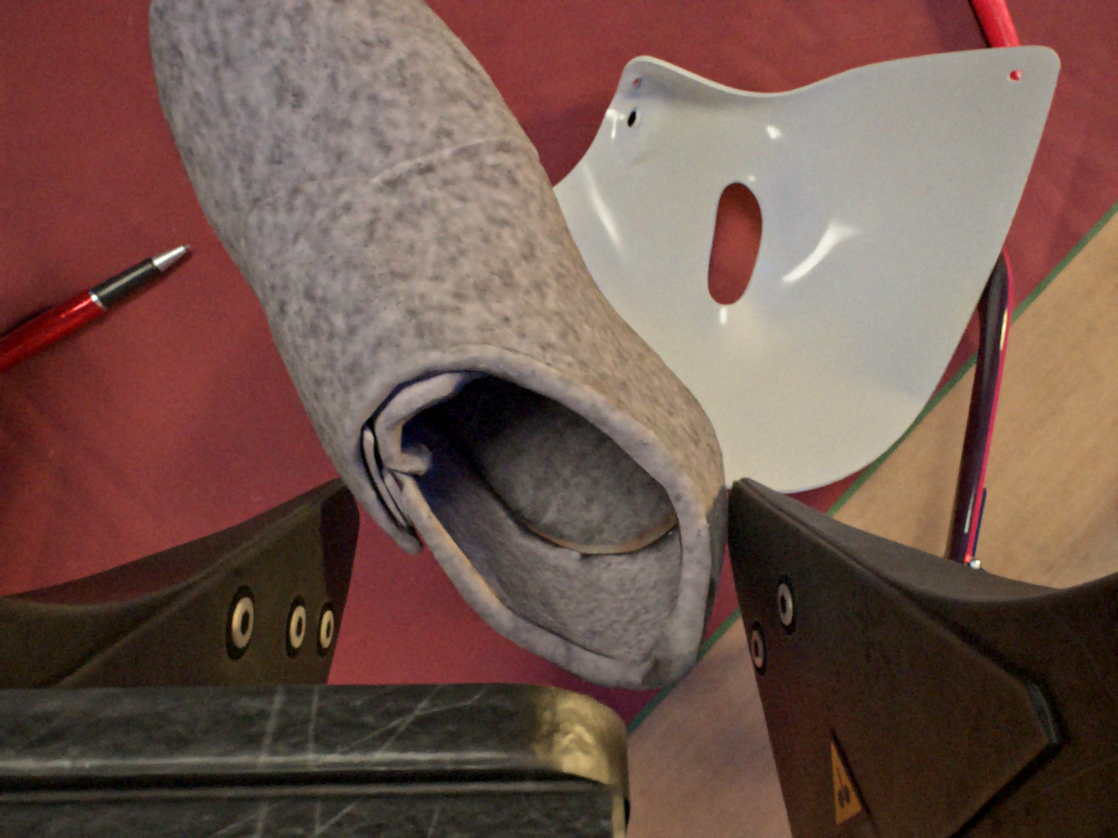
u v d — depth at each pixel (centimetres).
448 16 31.5
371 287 12.1
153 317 29.6
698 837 28.2
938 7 32.3
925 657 8.3
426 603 28.7
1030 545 29.9
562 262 13.8
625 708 28.6
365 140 13.0
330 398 12.2
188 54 13.1
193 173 14.1
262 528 11.3
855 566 9.9
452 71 13.7
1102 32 32.5
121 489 28.8
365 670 28.4
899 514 29.9
